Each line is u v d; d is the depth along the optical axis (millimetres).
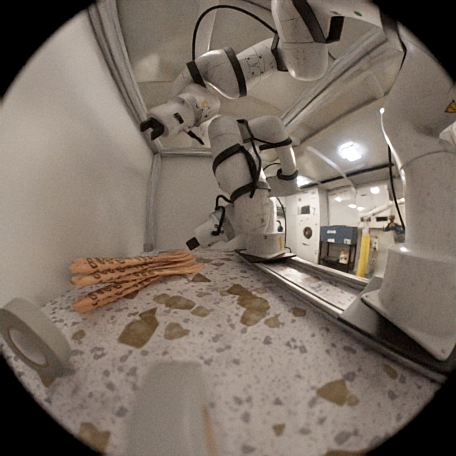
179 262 293
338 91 293
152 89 375
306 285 204
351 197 1848
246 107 658
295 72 88
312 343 73
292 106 255
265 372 53
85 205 141
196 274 284
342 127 605
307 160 1366
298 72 85
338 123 559
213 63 93
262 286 225
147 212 497
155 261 229
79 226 126
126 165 282
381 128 367
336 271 203
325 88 139
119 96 123
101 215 198
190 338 92
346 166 1222
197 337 95
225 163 208
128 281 148
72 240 106
